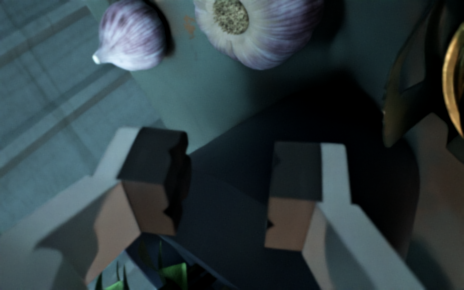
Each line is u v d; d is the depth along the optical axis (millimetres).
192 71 273
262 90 237
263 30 132
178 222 79
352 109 183
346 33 170
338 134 166
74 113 366
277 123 174
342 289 60
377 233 56
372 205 146
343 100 189
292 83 216
